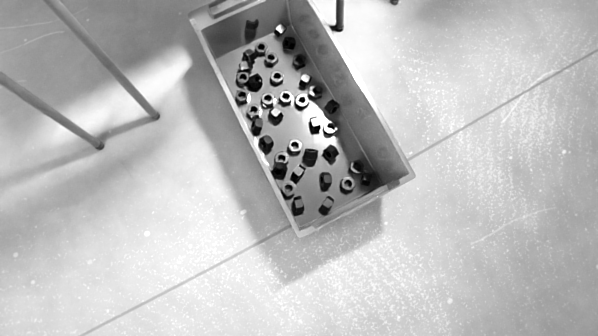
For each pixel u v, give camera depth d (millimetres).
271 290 676
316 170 717
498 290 675
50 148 726
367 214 704
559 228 698
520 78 760
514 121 741
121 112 741
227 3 789
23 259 682
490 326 663
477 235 696
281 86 749
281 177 714
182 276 680
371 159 702
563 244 692
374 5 790
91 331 658
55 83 754
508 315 666
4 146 727
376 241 694
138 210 703
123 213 702
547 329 661
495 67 764
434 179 717
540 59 769
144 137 731
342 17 736
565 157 726
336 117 737
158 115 730
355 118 678
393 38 774
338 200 706
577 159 726
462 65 764
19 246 687
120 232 695
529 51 773
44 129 734
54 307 665
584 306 669
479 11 790
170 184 713
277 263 686
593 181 717
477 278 680
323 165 719
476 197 710
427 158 725
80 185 712
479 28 782
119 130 733
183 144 728
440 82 756
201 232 696
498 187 714
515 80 759
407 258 688
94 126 735
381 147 619
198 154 724
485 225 700
